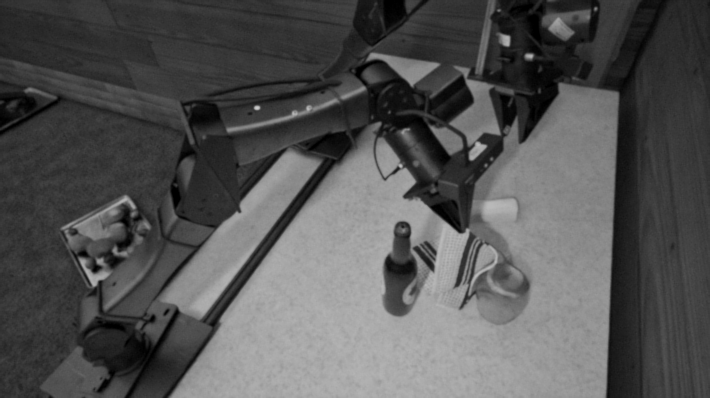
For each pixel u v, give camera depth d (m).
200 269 0.794
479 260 0.692
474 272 0.701
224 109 0.462
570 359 0.633
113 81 2.416
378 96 0.483
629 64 1.379
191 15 1.800
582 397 0.595
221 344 0.684
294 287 0.753
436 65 1.293
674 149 0.754
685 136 0.727
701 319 0.515
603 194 0.868
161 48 2.035
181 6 1.791
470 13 1.292
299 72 1.760
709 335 0.490
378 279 0.754
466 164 0.515
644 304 0.685
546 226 0.817
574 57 1.250
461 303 0.702
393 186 0.923
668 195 0.727
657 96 0.953
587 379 0.611
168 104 2.333
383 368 0.640
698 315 0.523
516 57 0.615
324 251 0.806
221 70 1.957
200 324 0.683
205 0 1.706
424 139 0.556
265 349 0.673
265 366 0.653
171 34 1.932
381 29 0.714
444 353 0.651
